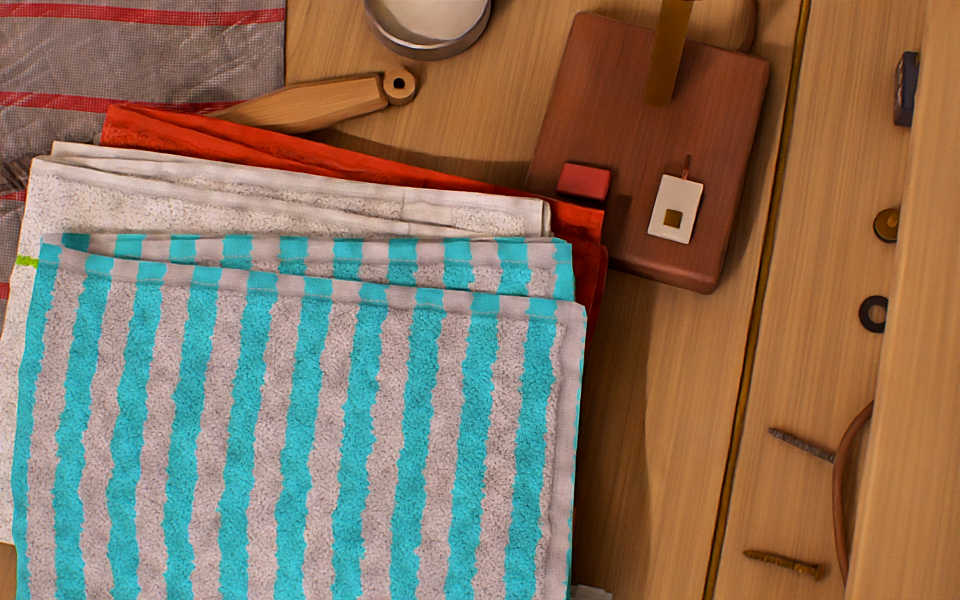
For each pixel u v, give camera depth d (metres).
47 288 0.774
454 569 0.739
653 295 0.830
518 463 0.756
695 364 0.820
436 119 0.859
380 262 0.790
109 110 0.813
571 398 0.767
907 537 0.511
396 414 0.764
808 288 0.831
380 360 0.772
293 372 0.770
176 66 0.869
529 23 0.875
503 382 0.768
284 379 0.769
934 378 0.526
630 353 0.822
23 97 0.864
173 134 0.820
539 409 0.764
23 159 0.833
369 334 0.775
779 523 0.796
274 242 0.791
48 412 0.763
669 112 0.836
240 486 0.754
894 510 0.513
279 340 0.774
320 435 0.761
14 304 0.798
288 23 0.876
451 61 0.869
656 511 0.798
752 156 0.852
